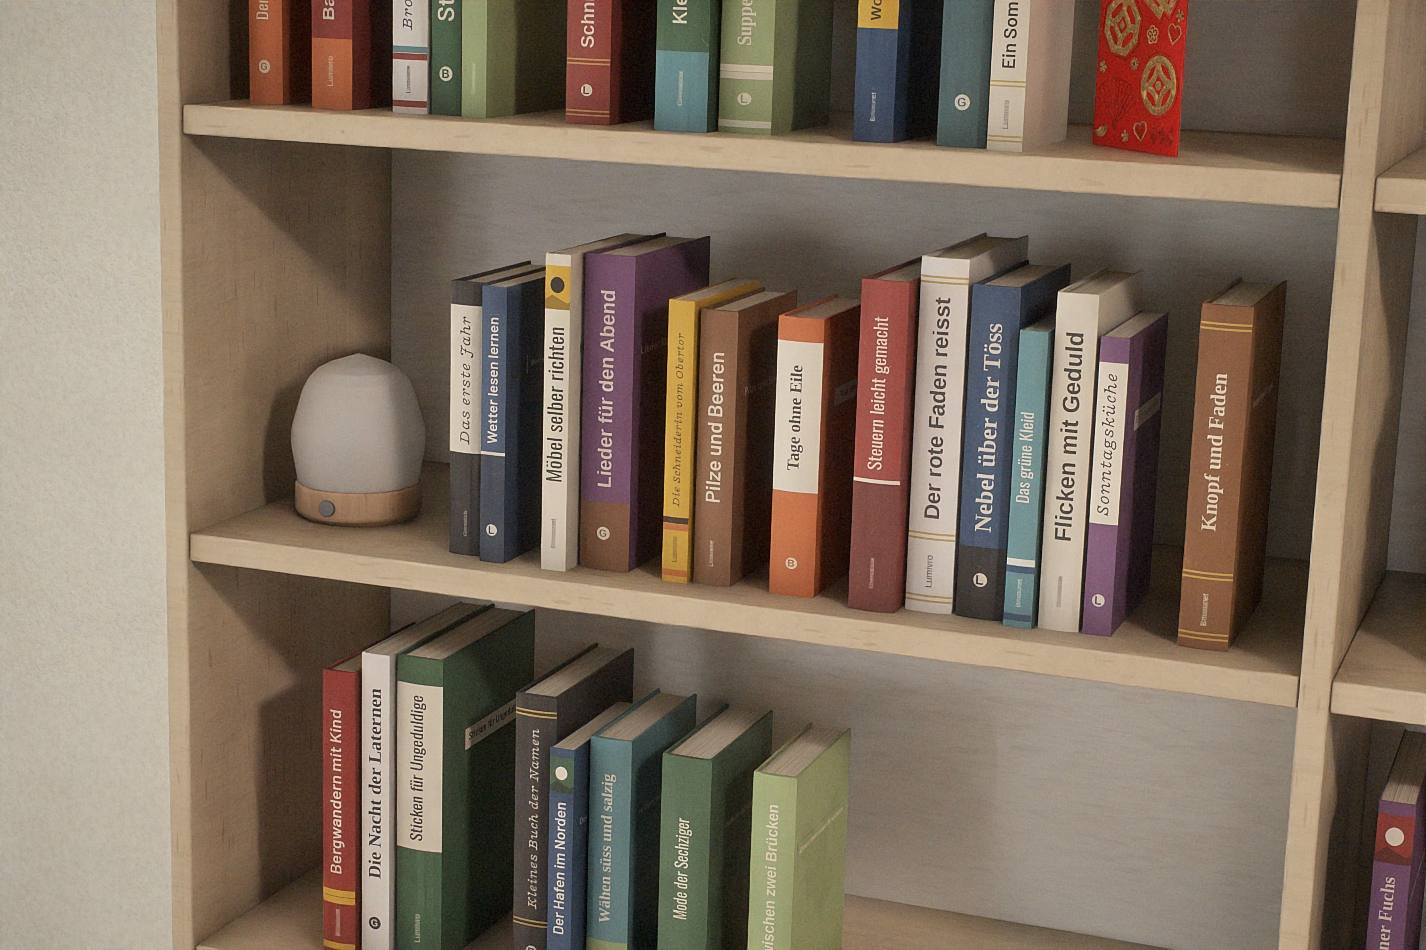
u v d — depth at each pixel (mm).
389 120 1630
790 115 1610
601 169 1909
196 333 1731
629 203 1906
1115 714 1844
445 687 1748
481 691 1805
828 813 1732
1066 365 1533
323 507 1773
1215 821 1832
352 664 1784
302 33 1721
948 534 1587
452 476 1705
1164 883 1855
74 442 2162
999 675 1871
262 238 1800
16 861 2272
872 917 1903
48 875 2262
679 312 1618
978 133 1523
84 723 2215
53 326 2147
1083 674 1531
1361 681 1479
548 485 1667
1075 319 1525
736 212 1876
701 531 1646
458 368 1686
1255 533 1596
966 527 1581
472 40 1636
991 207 1805
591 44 1608
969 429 1569
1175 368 1779
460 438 1695
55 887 2262
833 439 1633
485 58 1636
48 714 2228
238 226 1768
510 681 1851
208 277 1738
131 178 2090
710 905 1697
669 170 1889
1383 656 1533
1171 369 1780
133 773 2206
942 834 1912
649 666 1975
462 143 1614
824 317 1612
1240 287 1590
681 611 1622
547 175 1926
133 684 2188
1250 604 1609
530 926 1753
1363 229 1418
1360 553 1563
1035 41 1512
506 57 1664
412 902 1784
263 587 1853
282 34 1697
